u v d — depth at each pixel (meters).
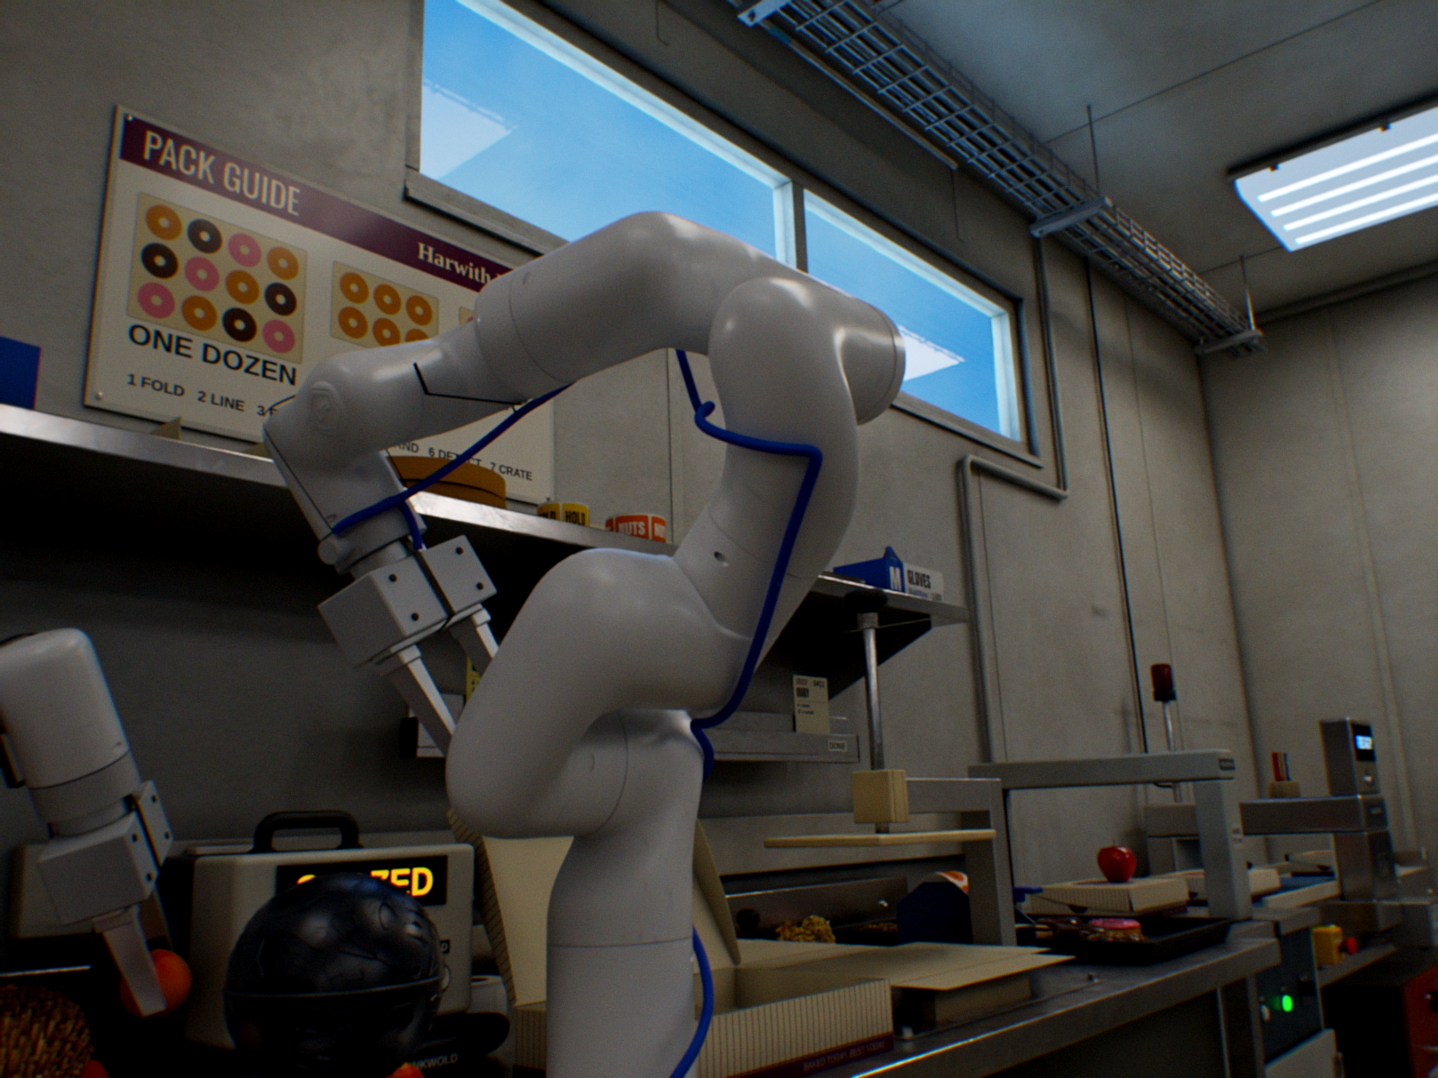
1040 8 2.801
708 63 2.554
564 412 2.028
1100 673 3.504
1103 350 4.014
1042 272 3.685
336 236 1.738
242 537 1.439
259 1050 0.765
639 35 2.388
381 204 1.819
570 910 0.724
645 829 0.741
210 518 1.349
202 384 1.539
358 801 1.602
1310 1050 2.259
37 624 1.341
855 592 1.537
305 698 1.572
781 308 0.633
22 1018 0.822
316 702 1.583
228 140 1.640
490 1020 1.198
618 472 2.102
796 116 2.788
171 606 1.461
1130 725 3.596
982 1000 1.355
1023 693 3.114
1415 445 4.184
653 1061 0.699
